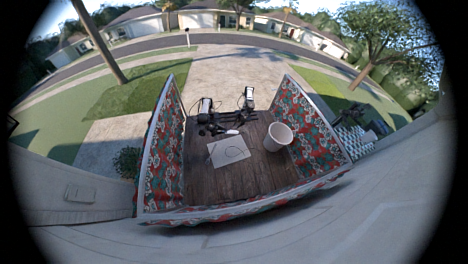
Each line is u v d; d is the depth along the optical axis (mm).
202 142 1167
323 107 3216
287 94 1111
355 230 113
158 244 216
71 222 149
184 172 969
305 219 284
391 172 248
